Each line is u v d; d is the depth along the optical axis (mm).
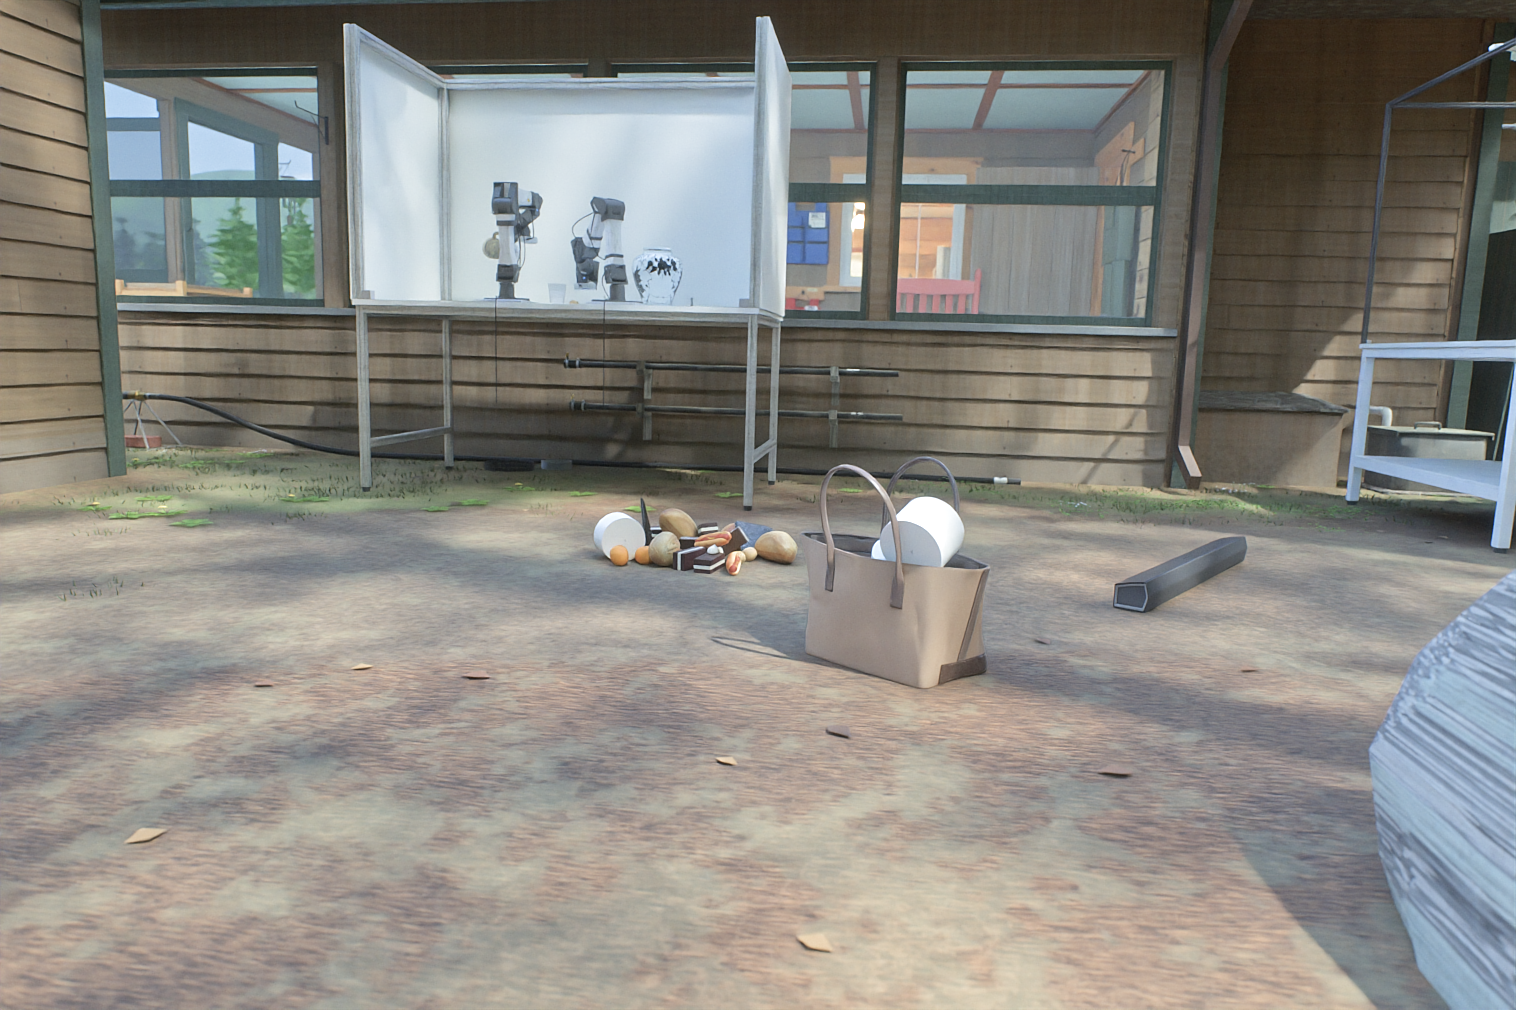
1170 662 2122
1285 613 2571
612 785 1449
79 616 2229
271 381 5669
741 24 5058
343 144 5479
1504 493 3484
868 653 1979
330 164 5446
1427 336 5717
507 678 1901
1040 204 5061
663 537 2898
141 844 1240
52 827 1275
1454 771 1109
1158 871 1247
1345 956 1076
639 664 2008
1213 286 5829
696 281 4726
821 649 2079
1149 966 1049
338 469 4888
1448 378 5723
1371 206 5654
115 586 2503
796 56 5045
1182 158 4877
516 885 1173
